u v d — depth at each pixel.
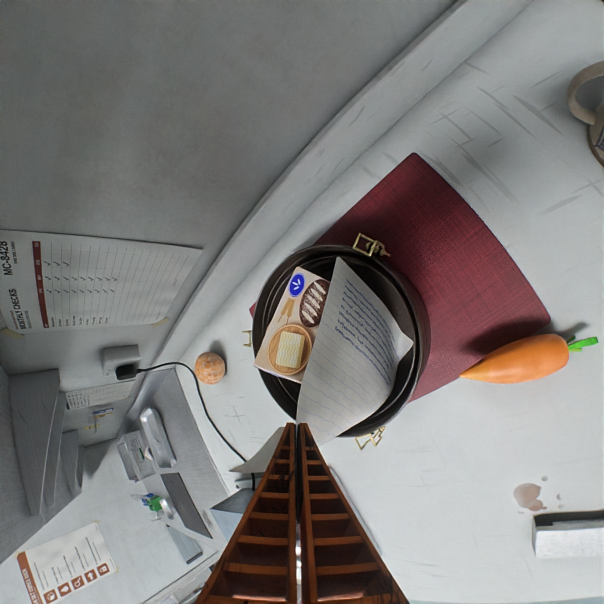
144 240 0.267
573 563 0.121
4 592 0.431
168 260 0.319
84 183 0.164
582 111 0.113
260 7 0.110
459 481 0.223
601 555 0.099
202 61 0.132
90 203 0.183
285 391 0.320
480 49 0.172
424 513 0.246
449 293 0.238
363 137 0.263
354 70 0.187
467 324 0.227
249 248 0.370
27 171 0.121
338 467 0.333
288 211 0.336
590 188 0.136
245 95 0.175
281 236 0.384
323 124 0.242
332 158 0.278
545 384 0.174
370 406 0.202
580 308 0.153
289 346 0.207
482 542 0.193
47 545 0.706
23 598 0.469
